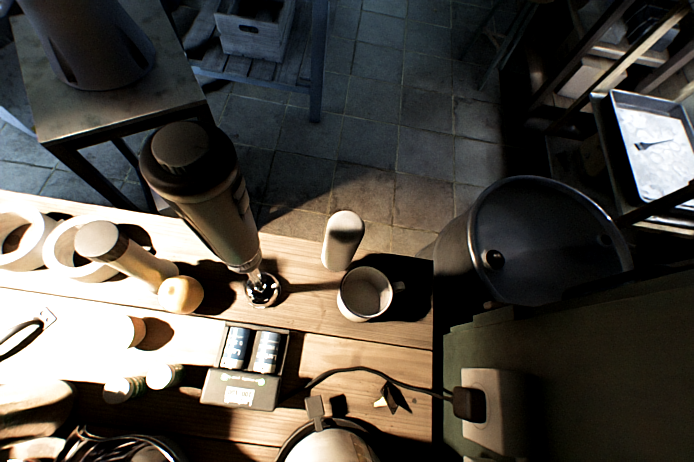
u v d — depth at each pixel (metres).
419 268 0.591
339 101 1.907
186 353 0.492
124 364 0.477
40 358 0.468
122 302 0.510
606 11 1.414
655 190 1.286
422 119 1.927
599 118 1.487
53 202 0.562
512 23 2.258
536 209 0.876
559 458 0.287
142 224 0.564
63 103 0.710
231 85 1.860
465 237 0.829
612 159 1.393
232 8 1.637
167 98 0.748
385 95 1.969
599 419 0.255
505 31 2.363
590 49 1.585
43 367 0.464
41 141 0.667
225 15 1.443
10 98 1.348
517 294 0.771
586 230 0.868
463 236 0.842
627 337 0.244
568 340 0.298
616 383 0.246
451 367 0.522
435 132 1.901
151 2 0.868
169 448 0.393
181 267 0.543
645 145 1.373
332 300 0.550
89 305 0.503
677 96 1.523
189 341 0.499
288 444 0.443
